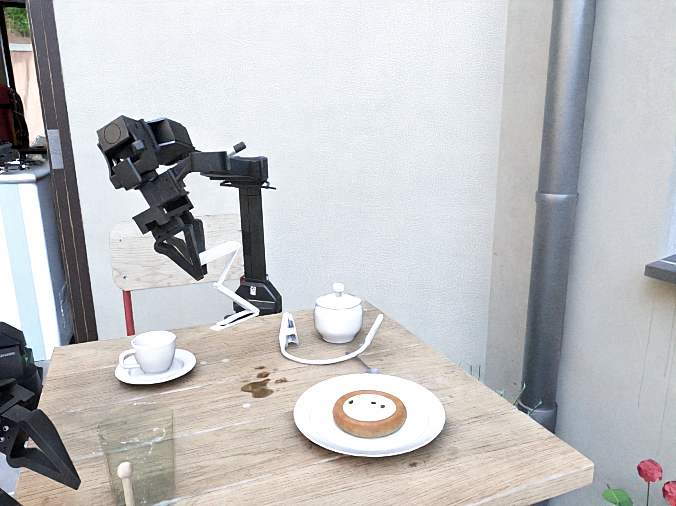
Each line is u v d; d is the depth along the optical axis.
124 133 0.670
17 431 0.471
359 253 1.776
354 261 1.789
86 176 2.100
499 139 1.538
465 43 1.507
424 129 1.604
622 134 1.185
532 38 1.384
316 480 0.565
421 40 1.546
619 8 1.156
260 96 1.762
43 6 1.941
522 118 1.448
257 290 1.079
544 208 1.275
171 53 1.838
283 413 0.696
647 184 1.145
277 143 1.782
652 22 1.094
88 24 1.926
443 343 1.750
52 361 0.855
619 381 1.267
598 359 1.314
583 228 1.309
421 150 1.623
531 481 0.559
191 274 0.711
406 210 1.684
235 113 1.809
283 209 1.834
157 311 2.142
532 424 0.663
